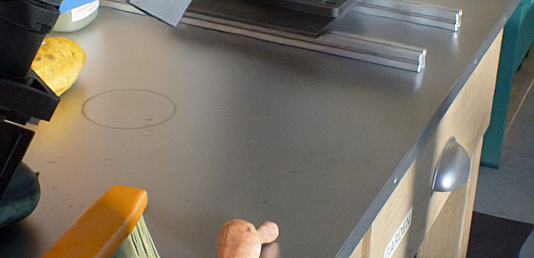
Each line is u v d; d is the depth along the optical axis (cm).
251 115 104.2
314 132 101.5
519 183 279.2
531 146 298.2
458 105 120.3
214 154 96.8
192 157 96.1
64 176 92.1
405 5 127.8
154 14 80.7
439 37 124.5
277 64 115.5
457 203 150.7
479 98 132.3
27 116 77.7
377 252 98.2
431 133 106.6
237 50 118.5
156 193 90.3
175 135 99.8
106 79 110.2
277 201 89.9
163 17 81.2
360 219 87.9
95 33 121.1
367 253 95.9
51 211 87.0
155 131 100.3
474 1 135.9
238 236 79.7
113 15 126.3
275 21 119.3
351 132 101.9
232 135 100.3
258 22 119.0
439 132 113.4
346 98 108.6
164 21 81.4
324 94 109.2
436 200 119.9
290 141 99.7
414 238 112.8
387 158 97.5
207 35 122.0
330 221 87.5
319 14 121.9
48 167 93.4
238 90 109.2
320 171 94.8
